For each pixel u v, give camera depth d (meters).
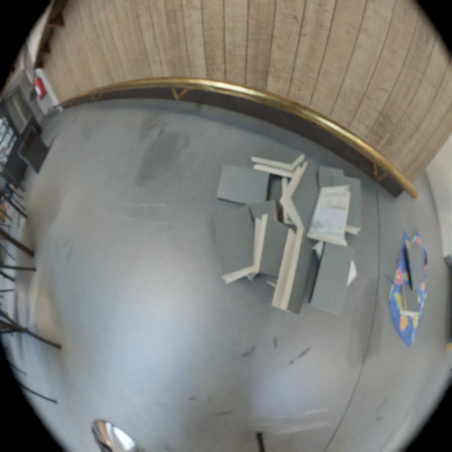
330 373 0.329
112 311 0.393
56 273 0.407
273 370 0.351
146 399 0.294
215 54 0.501
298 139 0.655
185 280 0.445
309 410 0.285
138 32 0.432
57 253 0.443
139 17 0.359
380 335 0.346
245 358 0.367
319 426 0.250
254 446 0.242
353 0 0.132
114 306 0.400
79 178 0.601
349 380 0.305
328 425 0.244
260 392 0.326
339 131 0.405
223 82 0.467
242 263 0.372
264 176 0.531
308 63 0.399
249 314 0.413
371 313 0.385
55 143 0.823
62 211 0.527
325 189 0.469
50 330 0.291
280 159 0.501
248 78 0.549
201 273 0.454
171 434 0.249
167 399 0.305
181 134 0.662
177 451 0.216
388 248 0.468
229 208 0.528
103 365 0.312
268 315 0.411
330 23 0.246
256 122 0.689
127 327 0.380
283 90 0.530
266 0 0.271
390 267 0.438
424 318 0.307
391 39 0.139
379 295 0.404
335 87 0.413
